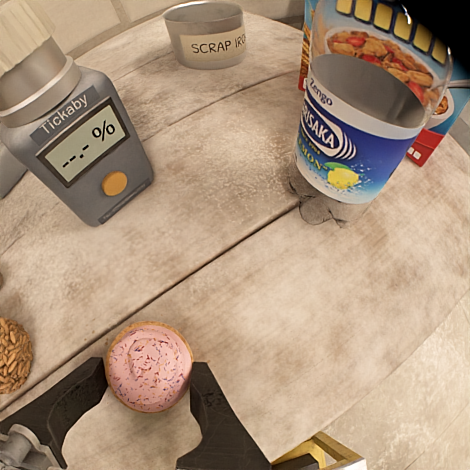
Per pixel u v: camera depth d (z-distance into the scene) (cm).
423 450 67.0
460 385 62.2
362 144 8.0
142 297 21.7
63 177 15.9
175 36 18.3
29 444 11.9
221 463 10.3
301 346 17.4
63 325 23.8
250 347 18.6
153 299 22.0
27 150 12.8
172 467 19.5
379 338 15.3
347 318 16.4
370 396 79.9
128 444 20.8
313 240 17.6
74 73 10.3
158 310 21.1
